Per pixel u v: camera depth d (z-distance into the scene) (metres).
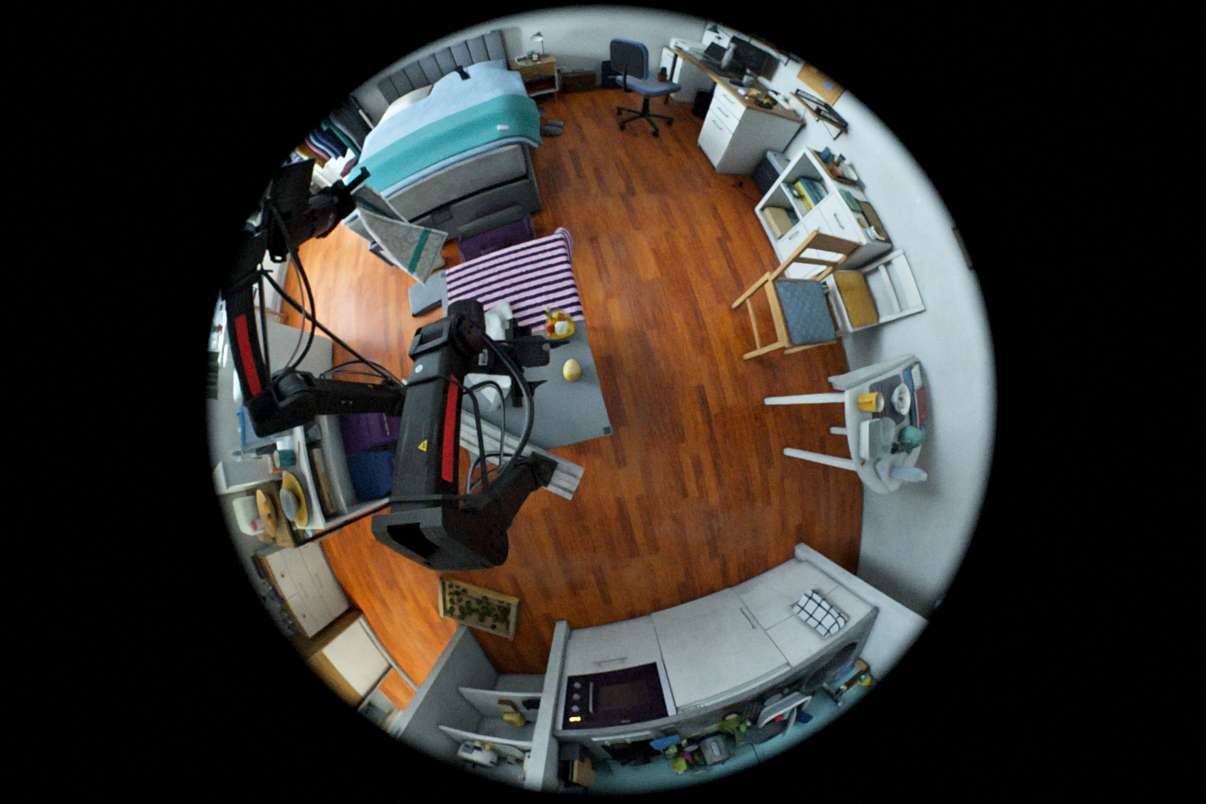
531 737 0.791
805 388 1.555
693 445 1.532
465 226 1.296
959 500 0.524
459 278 0.659
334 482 0.801
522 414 0.650
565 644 1.280
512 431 0.648
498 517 0.253
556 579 1.491
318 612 0.981
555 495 1.511
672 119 1.549
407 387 0.246
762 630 0.981
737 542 1.513
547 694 0.846
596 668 1.050
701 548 1.510
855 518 1.527
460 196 1.213
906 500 1.047
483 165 1.047
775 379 1.553
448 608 1.460
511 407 0.650
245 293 0.088
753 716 0.583
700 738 0.575
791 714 0.480
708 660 0.924
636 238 1.574
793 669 0.625
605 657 1.128
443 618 1.460
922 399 0.758
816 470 1.536
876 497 1.368
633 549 1.505
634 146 1.609
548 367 0.655
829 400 0.982
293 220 0.106
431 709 0.651
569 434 0.650
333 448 1.027
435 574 1.476
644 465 1.524
